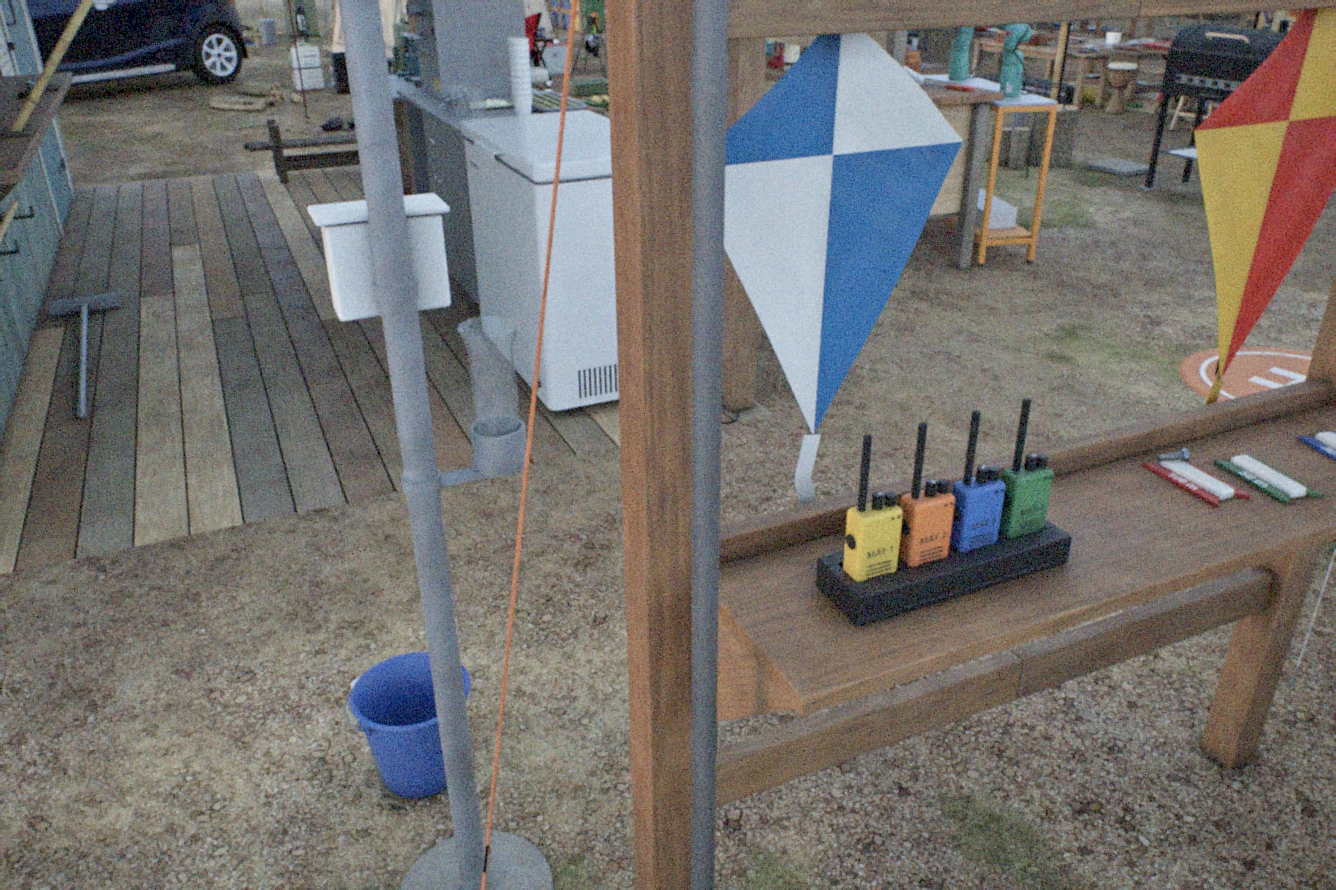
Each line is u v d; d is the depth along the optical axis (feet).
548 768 6.861
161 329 14.491
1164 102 20.973
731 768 4.849
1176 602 5.924
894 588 3.895
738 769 4.873
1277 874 6.054
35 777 6.821
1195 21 58.821
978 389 12.411
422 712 7.006
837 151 3.938
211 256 17.735
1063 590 4.109
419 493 4.707
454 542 9.398
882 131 3.954
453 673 5.207
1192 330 14.158
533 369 11.895
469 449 11.086
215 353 13.660
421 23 15.473
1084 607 4.013
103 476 10.587
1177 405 11.958
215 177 23.413
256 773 6.839
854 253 4.157
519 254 11.529
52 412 12.012
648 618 4.173
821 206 4.013
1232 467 4.983
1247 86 4.653
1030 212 20.031
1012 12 3.811
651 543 4.022
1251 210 5.028
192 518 9.824
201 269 17.059
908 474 10.501
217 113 31.637
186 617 8.376
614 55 3.356
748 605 4.033
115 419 11.823
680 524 4.044
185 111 32.034
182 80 38.712
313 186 22.519
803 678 3.639
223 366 13.250
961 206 16.431
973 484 4.058
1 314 12.579
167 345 13.929
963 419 11.660
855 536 3.883
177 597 8.653
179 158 25.355
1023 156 23.316
